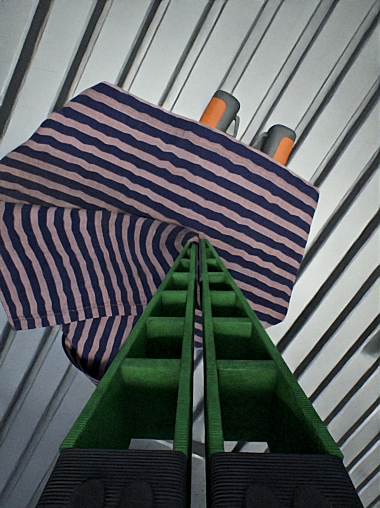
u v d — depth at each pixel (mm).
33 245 180
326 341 231
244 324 66
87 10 158
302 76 172
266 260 191
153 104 165
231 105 153
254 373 51
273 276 195
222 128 158
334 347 230
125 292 196
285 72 182
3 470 254
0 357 234
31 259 186
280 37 166
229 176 163
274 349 56
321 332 226
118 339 207
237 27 164
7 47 162
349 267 210
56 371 226
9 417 251
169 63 167
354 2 162
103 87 160
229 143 157
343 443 263
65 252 187
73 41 162
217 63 168
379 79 185
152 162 172
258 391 53
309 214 183
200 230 173
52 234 177
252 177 164
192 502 252
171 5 159
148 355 71
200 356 234
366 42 169
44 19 168
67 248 185
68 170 178
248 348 69
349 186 193
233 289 85
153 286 184
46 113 172
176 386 53
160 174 171
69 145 173
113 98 162
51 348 220
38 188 180
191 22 162
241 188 166
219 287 99
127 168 179
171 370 52
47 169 176
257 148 183
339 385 242
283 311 199
